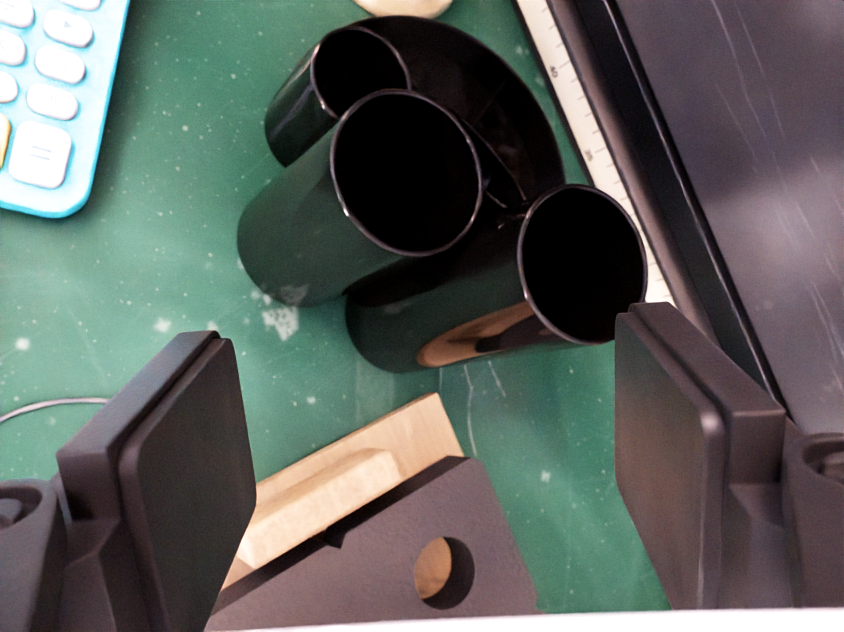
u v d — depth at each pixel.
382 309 0.307
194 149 0.322
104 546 0.073
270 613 0.284
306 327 0.336
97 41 0.293
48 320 0.288
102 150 0.305
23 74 0.280
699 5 0.332
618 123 0.403
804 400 0.378
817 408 0.374
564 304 0.283
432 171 0.275
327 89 0.346
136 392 0.088
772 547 0.068
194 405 0.094
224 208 0.325
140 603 0.080
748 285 0.374
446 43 0.373
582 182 0.423
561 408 0.398
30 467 0.280
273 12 0.347
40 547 0.063
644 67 0.367
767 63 0.319
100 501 0.076
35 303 0.287
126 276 0.303
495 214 0.253
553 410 0.395
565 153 0.420
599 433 0.408
